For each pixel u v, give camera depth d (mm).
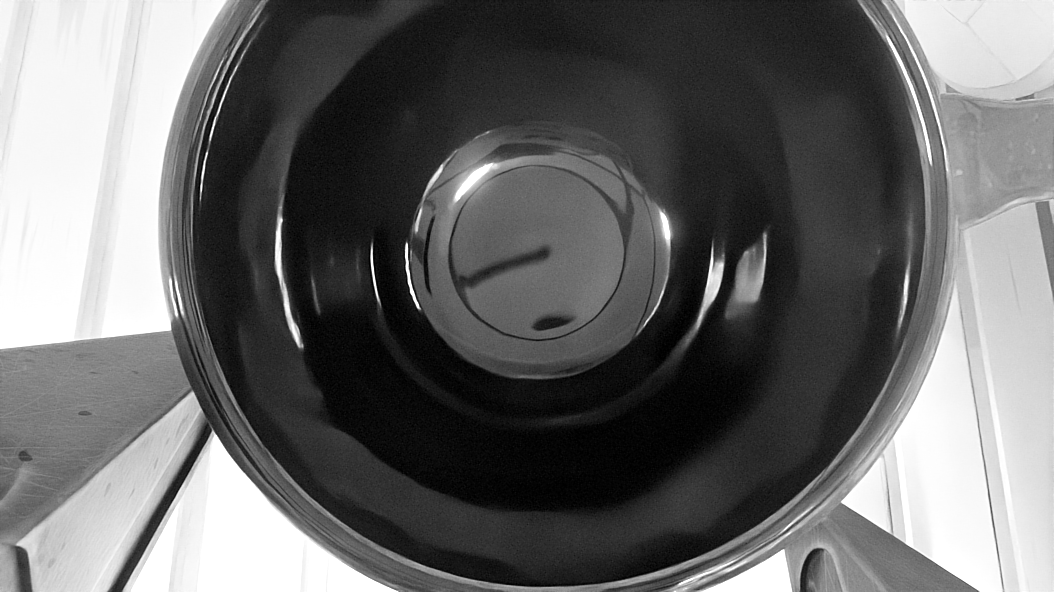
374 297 140
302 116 97
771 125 106
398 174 142
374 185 139
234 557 278
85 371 71
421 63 121
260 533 281
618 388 142
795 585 95
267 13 74
